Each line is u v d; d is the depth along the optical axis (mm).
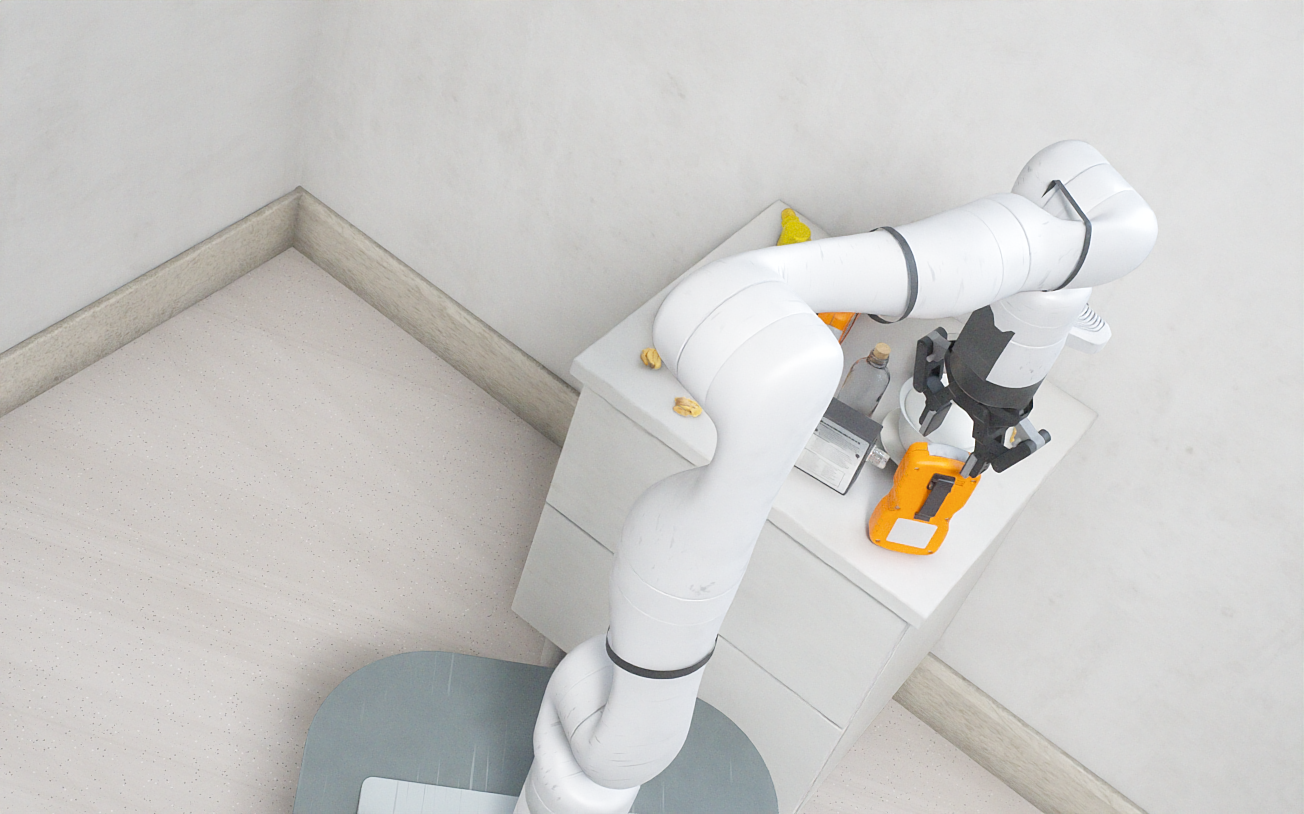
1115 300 1755
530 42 2047
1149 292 1728
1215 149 1614
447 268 2345
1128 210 1210
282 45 2210
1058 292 1290
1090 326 1390
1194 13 1562
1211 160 1621
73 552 2076
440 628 2130
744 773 1741
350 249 2426
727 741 1761
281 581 2119
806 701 1772
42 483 2130
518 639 2148
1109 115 1658
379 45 2203
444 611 2148
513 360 2340
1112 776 2092
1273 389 1703
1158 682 1976
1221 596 1864
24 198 1983
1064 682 2060
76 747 1914
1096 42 1629
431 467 2295
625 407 1685
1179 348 1740
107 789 1891
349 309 2449
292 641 2067
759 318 1045
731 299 1053
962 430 1657
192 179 2225
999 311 1322
